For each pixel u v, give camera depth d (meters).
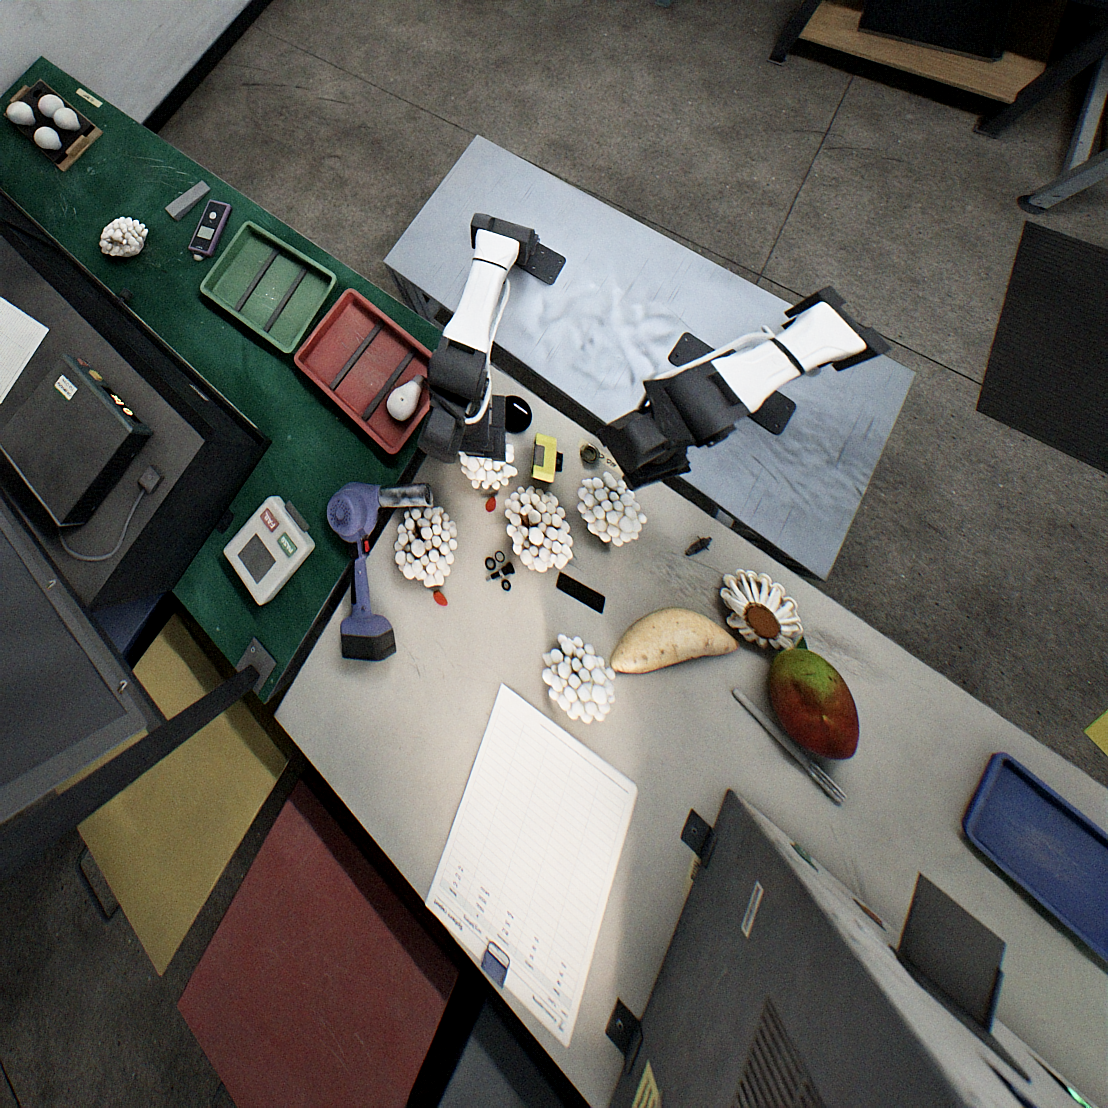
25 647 0.824
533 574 1.111
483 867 0.948
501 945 0.905
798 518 1.063
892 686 0.939
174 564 1.186
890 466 1.623
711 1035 0.708
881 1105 0.500
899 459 1.626
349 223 2.352
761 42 2.307
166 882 1.178
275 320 1.456
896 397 1.112
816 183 2.014
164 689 1.329
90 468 1.001
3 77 2.111
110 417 1.035
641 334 1.263
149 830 1.220
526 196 1.468
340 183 2.448
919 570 1.514
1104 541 1.462
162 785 1.250
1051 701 1.362
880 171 1.985
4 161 1.942
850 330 0.804
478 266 0.970
